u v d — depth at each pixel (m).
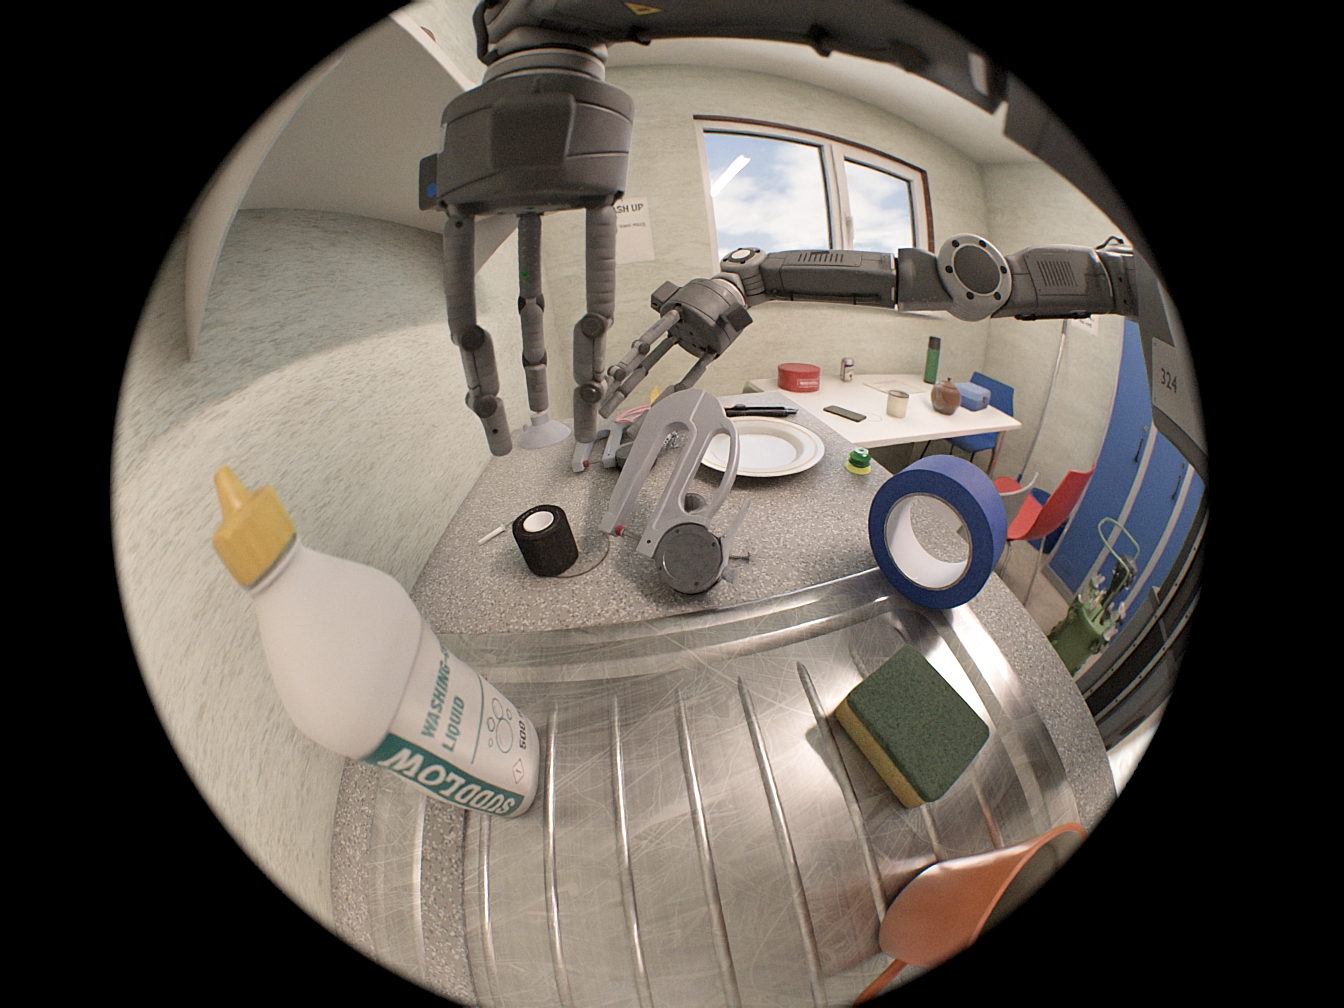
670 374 1.451
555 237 1.063
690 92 0.701
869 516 0.247
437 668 0.105
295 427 0.160
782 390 1.306
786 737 0.163
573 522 0.378
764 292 0.397
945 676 0.161
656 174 0.952
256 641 0.090
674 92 0.700
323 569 0.068
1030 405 1.178
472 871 0.085
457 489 0.444
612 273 0.145
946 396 0.939
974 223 0.954
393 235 0.252
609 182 0.104
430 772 0.078
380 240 0.230
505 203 0.101
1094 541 0.591
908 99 0.436
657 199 1.019
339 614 0.066
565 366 1.375
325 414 0.196
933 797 0.080
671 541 0.273
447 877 0.073
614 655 0.227
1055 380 0.884
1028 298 0.162
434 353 0.394
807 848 0.098
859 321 1.362
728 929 0.061
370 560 0.245
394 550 0.285
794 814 0.119
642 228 1.084
